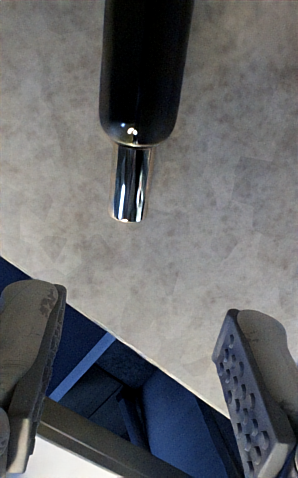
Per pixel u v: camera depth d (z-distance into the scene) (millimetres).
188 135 241
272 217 269
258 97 241
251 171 256
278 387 82
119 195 224
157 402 1334
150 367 1419
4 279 956
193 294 277
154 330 281
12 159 228
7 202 235
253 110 243
